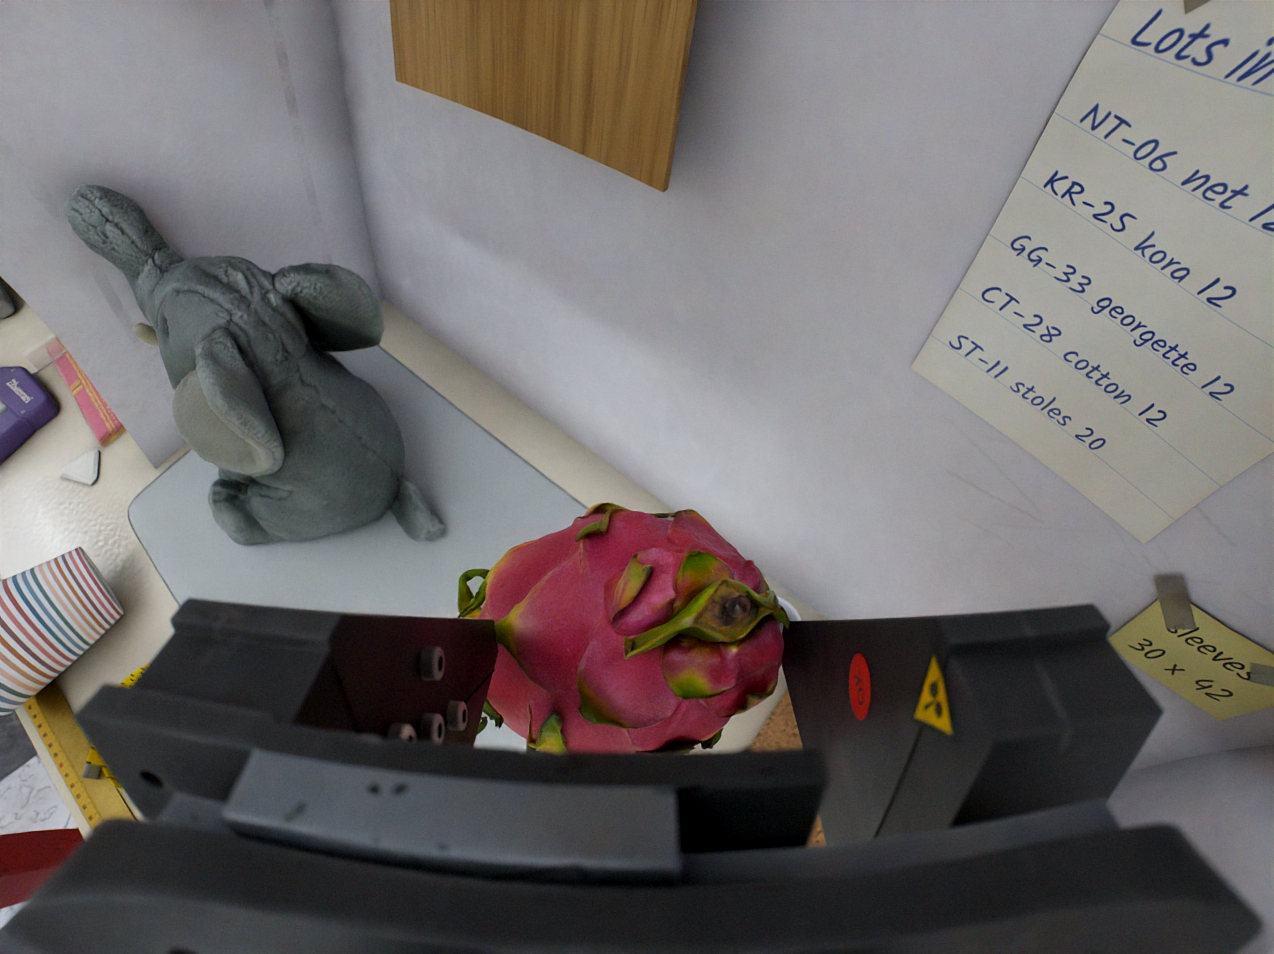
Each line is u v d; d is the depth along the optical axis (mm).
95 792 344
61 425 516
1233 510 221
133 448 511
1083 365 238
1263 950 230
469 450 549
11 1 269
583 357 481
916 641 80
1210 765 297
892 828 82
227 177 414
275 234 488
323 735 55
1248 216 163
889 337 302
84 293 363
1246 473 209
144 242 342
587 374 492
